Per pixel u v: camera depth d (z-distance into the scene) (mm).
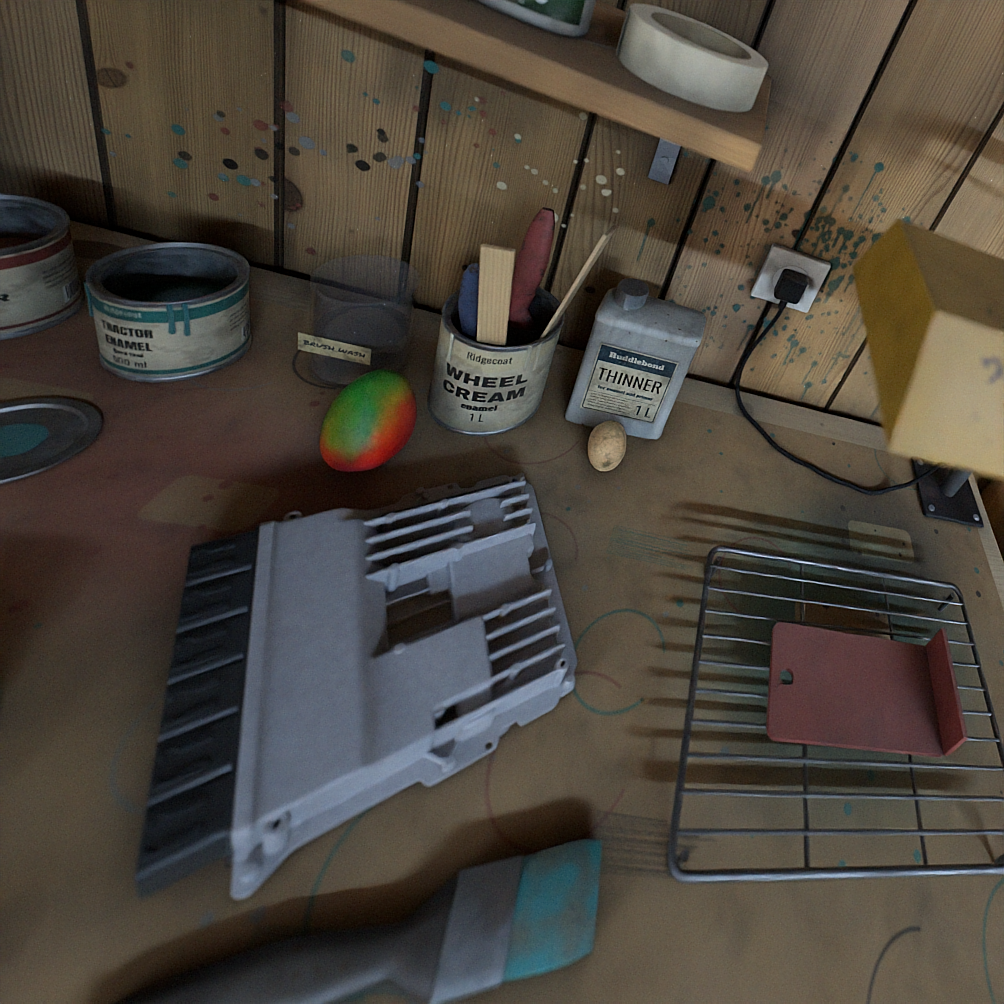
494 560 460
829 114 626
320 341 513
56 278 468
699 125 375
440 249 653
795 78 602
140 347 459
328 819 325
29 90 525
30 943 264
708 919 363
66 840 289
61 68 519
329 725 335
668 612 505
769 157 643
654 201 653
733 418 735
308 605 374
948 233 723
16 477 390
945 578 671
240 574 373
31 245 442
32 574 359
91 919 275
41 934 266
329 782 317
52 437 418
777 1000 348
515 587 451
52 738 312
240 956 279
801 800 435
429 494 492
